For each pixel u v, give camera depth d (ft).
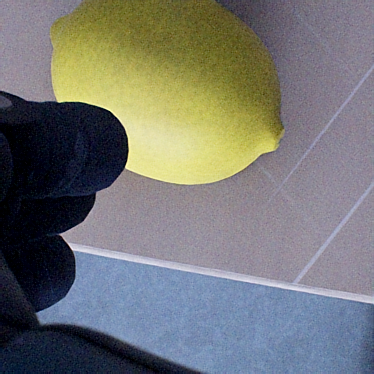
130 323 3.506
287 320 3.449
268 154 0.957
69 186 0.387
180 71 0.784
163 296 3.491
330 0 0.946
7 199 0.366
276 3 0.951
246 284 3.460
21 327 0.226
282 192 0.956
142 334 3.503
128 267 3.500
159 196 0.968
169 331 3.493
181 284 3.483
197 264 0.967
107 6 0.816
